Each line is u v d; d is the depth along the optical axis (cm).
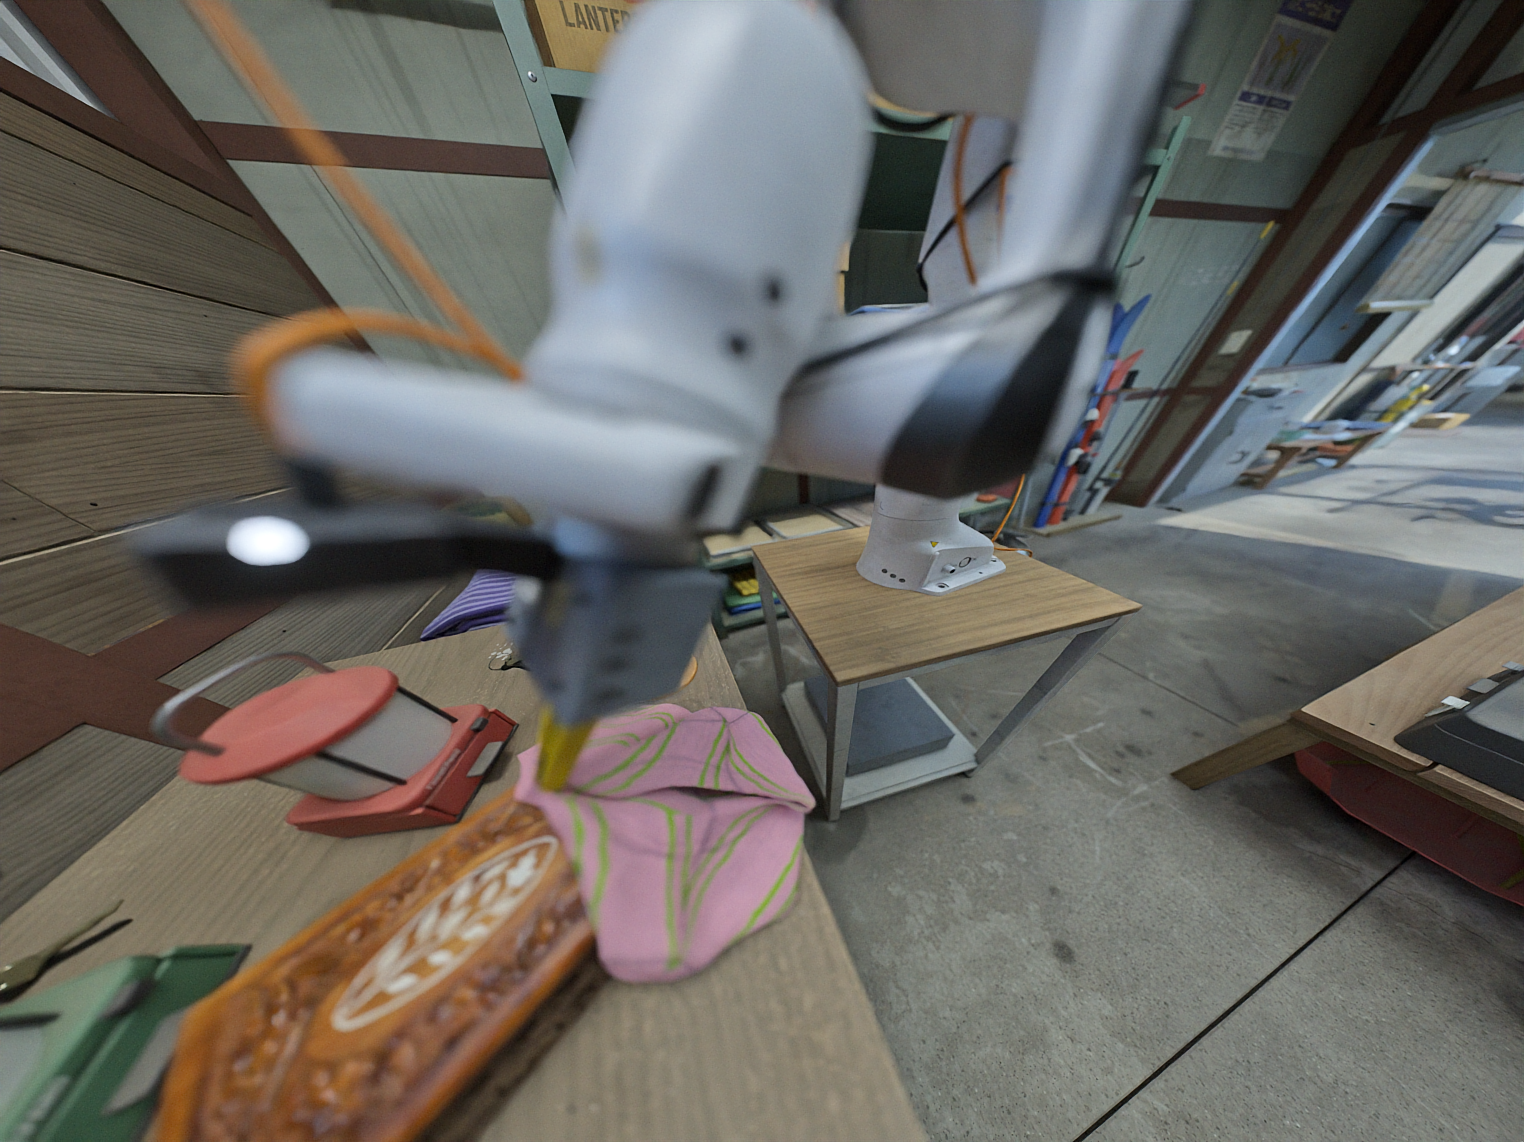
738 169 8.0
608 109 7.9
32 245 39.3
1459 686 61.7
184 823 30.4
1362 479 254.7
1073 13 9.5
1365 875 67.1
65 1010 17.2
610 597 10.2
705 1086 16.8
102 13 56.0
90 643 33.3
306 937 17.4
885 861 74.9
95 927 24.3
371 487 73.6
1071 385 10.9
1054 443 12.5
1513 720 46.8
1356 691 62.4
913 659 36.9
